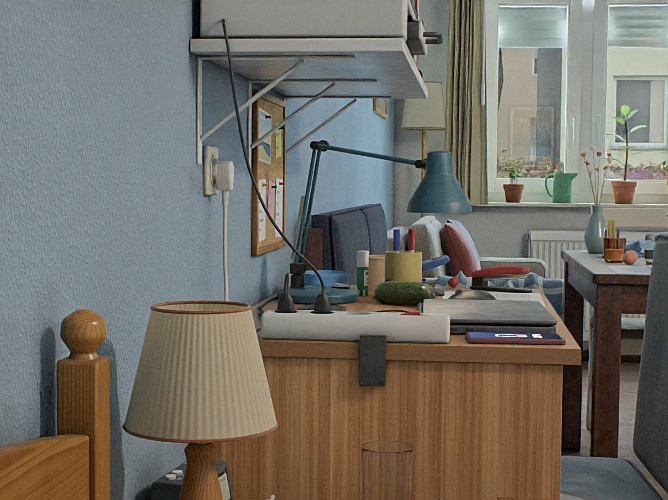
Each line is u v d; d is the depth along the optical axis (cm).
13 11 110.2
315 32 177.7
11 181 110.5
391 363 177.4
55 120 121.9
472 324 189.2
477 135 629.9
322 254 288.8
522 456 176.0
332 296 231.9
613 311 322.6
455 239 520.2
